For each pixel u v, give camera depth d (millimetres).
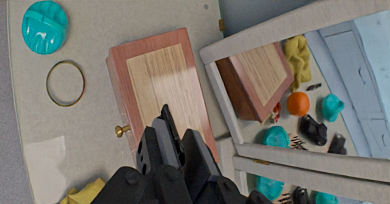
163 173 102
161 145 124
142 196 93
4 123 922
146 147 121
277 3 463
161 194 94
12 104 944
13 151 938
